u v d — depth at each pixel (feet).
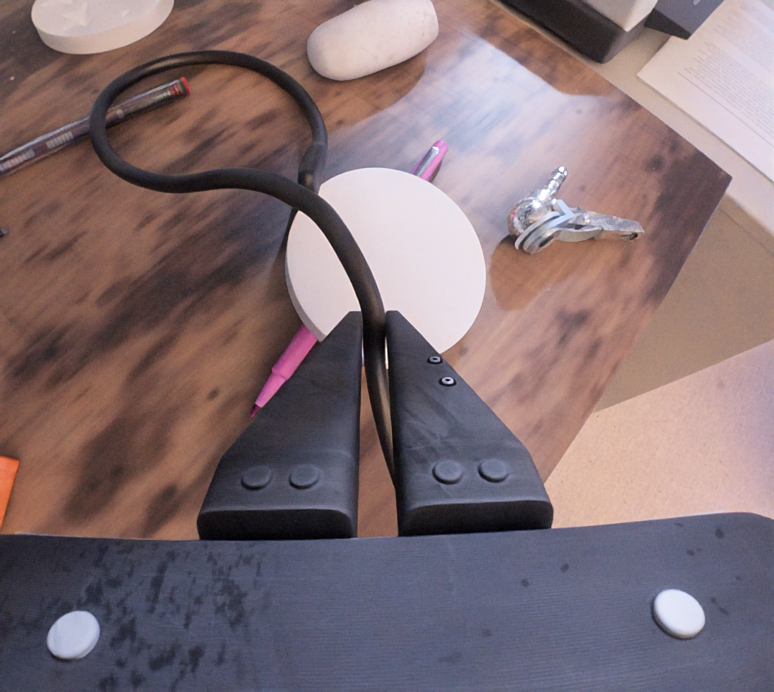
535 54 0.862
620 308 0.675
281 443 0.248
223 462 0.235
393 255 0.578
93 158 0.643
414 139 0.735
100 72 0.705
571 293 0.672
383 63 0.735
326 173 0.687
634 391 1.588
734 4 1.228
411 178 0.612
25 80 0.681
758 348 3.648
